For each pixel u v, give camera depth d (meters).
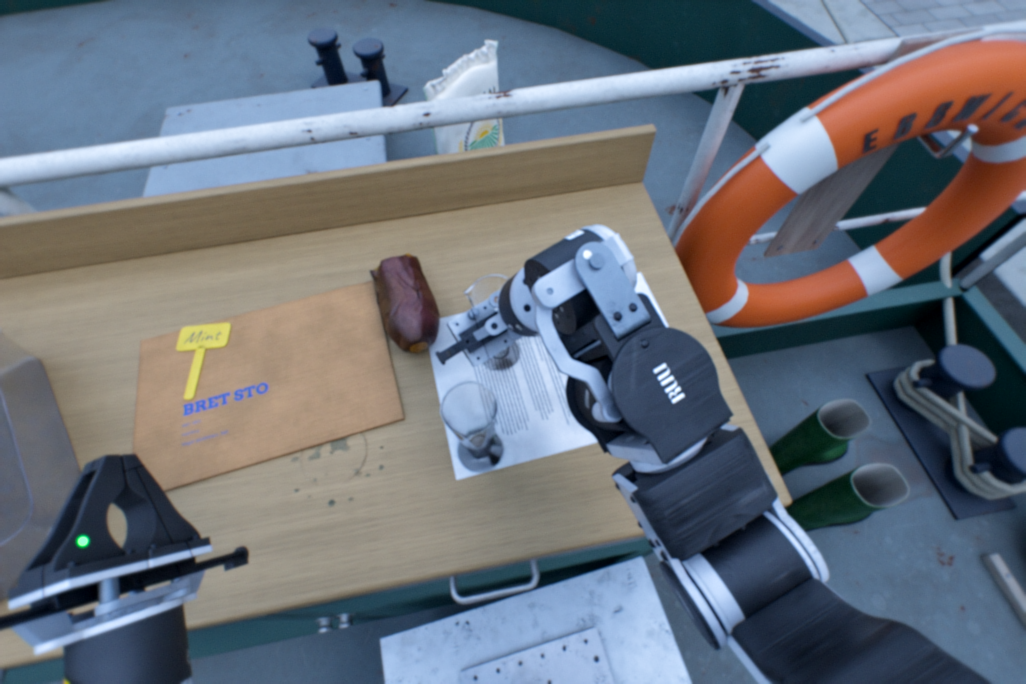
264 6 2.708
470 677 0.723
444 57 2.411
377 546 0.484
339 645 1.162
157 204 0.613
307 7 2.691
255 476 0.523
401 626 1.179
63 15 2.712
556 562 0.740
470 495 0.507
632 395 0.266
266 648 1.163
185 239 0.668
